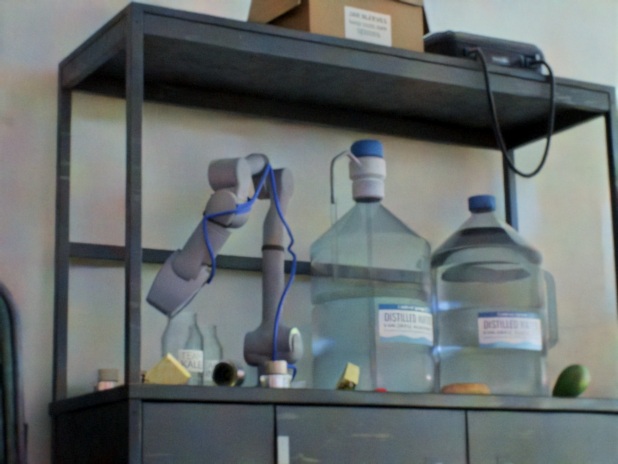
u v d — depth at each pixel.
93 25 3.037
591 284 3.608
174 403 2.475
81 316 2.892
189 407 2.487
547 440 2.875
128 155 2.531
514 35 3.643
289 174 2.944
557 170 3.626
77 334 2.880
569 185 3.637
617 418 2.981
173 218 3.043
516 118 3.340
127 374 2.444
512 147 3.453
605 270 3.641
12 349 2.742
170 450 2.453
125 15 2.611
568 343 3.531
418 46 3.032
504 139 3.473
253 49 2.702
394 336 2.862
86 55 2.783
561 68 3.704
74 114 2.973
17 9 2.955
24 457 2.662
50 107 2.949
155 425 2.448
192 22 2.645
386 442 2.679
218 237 2.704
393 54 2.868
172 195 3.052
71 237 2.915
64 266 2.824
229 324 3.060
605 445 2.949
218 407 2.516
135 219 2.503
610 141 3.133
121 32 2.622
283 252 2.914
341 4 2.937
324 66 2.796
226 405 2.525
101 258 2.876
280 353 2.823
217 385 2.610
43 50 2.967
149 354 2.951
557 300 3.540
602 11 3.821
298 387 2.832
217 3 3.207
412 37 3.028
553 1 3.737
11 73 2.920
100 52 2.713
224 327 3.053
